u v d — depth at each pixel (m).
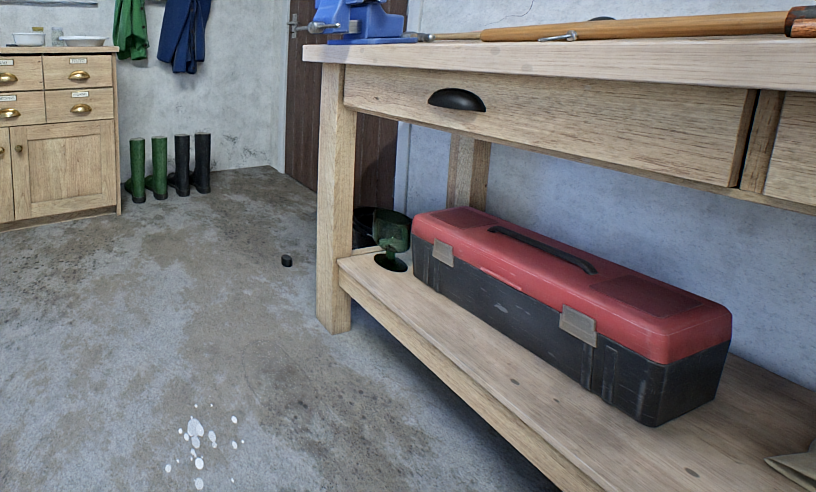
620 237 0.995
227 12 2.333
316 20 0.905
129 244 1.595
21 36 1.655
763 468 0.624
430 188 1.443
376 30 0.884
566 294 0.739
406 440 0.862
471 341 0.824
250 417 0.896
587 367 0.722
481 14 1.247
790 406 0.723
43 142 1.688
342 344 1.096
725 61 0.427
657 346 0.648
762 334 0.829
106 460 0.818
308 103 2.118
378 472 0.803
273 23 2.432
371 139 1.697
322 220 1.117
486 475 0.809
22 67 1.612
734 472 0.616
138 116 2.256
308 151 2.145
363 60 0.869
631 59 0.486
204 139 2.040
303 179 2.211
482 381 0.740
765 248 0.816
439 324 0.865
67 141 1.718
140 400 0.935
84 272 1.417
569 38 0.587
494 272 0.841
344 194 1.071
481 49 0.635
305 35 2.115
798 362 0.797
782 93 0.441
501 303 0.837
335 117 1.032
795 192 0.430
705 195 0.874
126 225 1.756
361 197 1.780
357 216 1.496
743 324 0.848
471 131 0.710
